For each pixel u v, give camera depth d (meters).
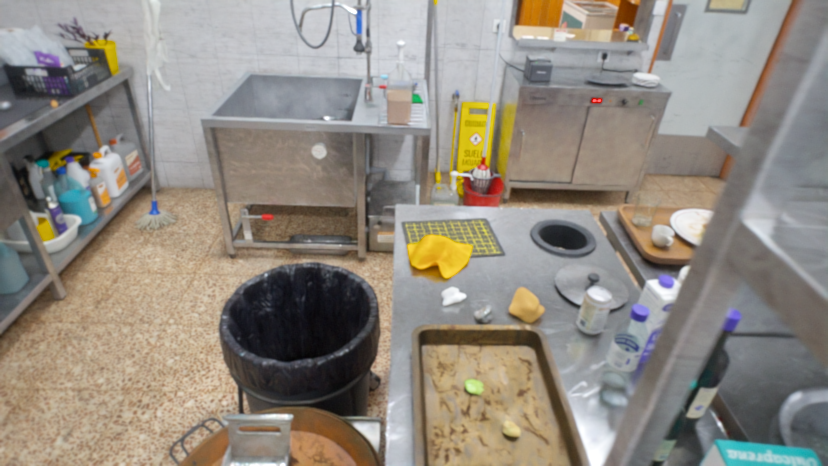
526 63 3.248
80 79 2.616
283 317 1.849
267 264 2.854
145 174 3.323
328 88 3.142
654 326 1.114
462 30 3.394
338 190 2.688
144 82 3.147
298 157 2.577
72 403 2.017
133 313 2.468
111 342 2.301
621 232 1.677
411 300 1.332
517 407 1.054
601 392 1.103
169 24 2.963
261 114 3.226
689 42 3.546
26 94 2.531
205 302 2.560
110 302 2.526
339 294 1.828
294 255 2.940
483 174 3.302
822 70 0.256
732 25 3.489
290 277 1.781
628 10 5.727
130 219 3.181
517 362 1.161
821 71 0.256
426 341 1.198
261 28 2.986
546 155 3.384
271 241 2.850
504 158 3.486
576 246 1.694
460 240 1.584
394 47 3.062
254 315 1.745
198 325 2.420
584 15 5.895
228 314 1.564
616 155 3.371
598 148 3.340
